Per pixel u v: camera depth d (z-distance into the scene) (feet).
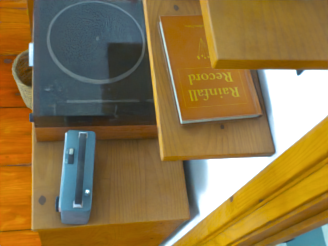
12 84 6.887
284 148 2.431
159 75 2.574
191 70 2.545
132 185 3.944
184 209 3.950
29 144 6.548
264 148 2.516
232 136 2.506
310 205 2.189
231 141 2.491
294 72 2.310
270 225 2.616
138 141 4.130
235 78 2.585
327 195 2.045
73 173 3.402
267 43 1.598
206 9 1.621
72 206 3.297
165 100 2.513
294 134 2.323
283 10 1.680
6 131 6.558
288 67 1.630
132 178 3.970
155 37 2.679
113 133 3.923
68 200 3.309
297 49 1.615
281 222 2.520
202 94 2.493
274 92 2.531
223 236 3.289
